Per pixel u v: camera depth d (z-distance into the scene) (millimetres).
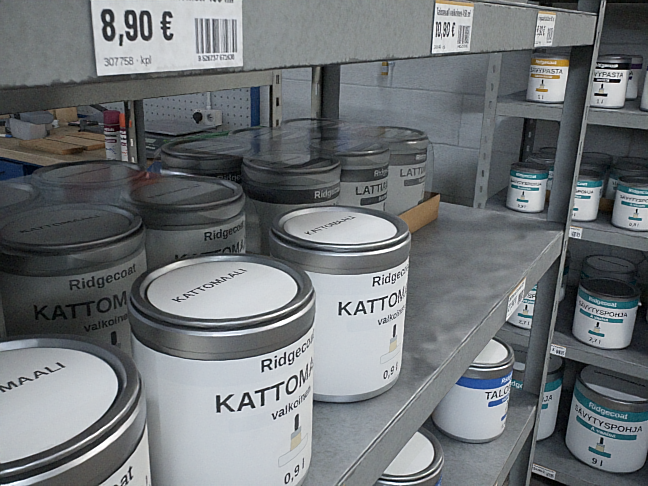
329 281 461
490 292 709
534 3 2191
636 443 1969
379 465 468
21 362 297
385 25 345
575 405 2061
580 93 913
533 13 585
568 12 709
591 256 2154
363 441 451
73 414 260
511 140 2354
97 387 279
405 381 528
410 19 370
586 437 2022
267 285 391
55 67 181
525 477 1122
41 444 241
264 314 345
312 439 452
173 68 219
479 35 474
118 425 257
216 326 335
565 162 948
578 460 2061
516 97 1917
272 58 266
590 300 1862
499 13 503
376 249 465
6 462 226
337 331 474
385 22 345
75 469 235
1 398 269
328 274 460
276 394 360
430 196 975
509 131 2350
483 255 823
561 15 676
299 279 399
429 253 825
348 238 480
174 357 342
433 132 2507
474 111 2399
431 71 2447
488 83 1810
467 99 2402
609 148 2185
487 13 479
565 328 1999
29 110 960
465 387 910
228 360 340
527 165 1909
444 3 405
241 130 903
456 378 599
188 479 366
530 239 890
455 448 924
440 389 562
